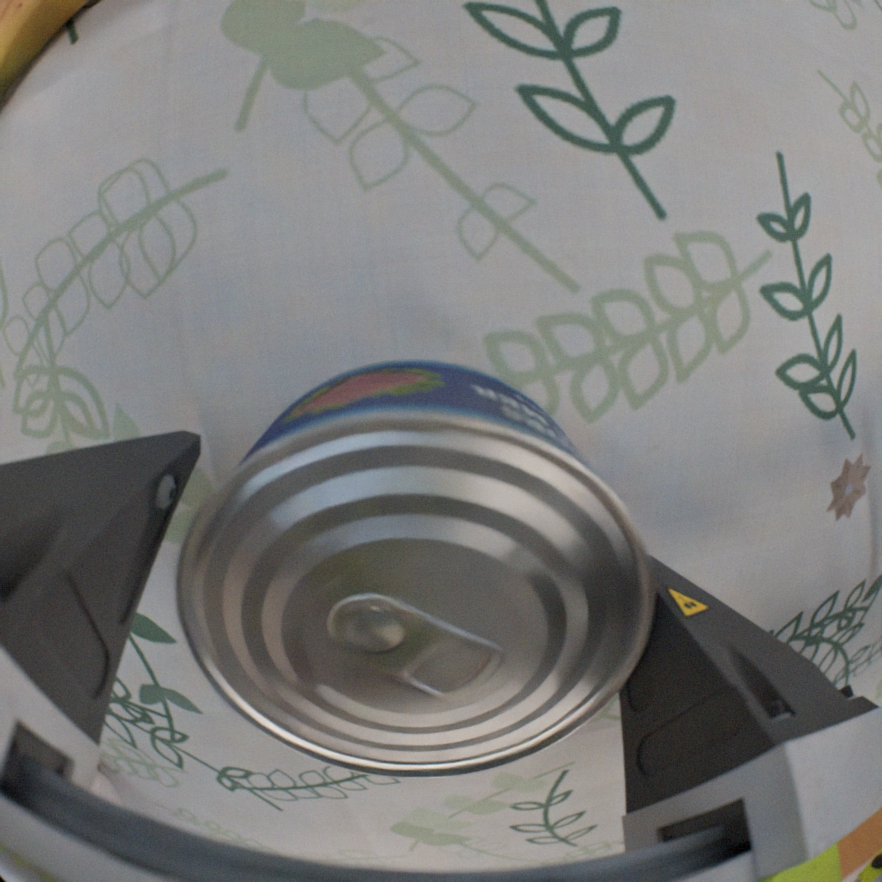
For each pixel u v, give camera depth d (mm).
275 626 76
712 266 95
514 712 86
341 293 95
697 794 52
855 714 50
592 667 83
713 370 103
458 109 83
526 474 68
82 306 91
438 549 72
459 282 95
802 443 111
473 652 80
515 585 75
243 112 80
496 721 87
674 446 109
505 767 151
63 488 53
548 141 86
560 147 86
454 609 76
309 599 74
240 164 84
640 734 72
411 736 88
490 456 67
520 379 102
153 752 148
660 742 67
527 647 80
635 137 85
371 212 90
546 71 80
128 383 98
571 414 106
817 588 132
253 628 76
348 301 95
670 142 85
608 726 145
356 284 94
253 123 81
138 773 157
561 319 98
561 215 91
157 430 102
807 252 93
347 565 72
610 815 177
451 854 183
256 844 181
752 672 63
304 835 173
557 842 185
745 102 80
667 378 104
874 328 101
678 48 76
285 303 95
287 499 69
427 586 74
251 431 103
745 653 67
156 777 157
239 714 81
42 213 81
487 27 76
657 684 74
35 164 76
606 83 80
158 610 120
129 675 131
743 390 105
